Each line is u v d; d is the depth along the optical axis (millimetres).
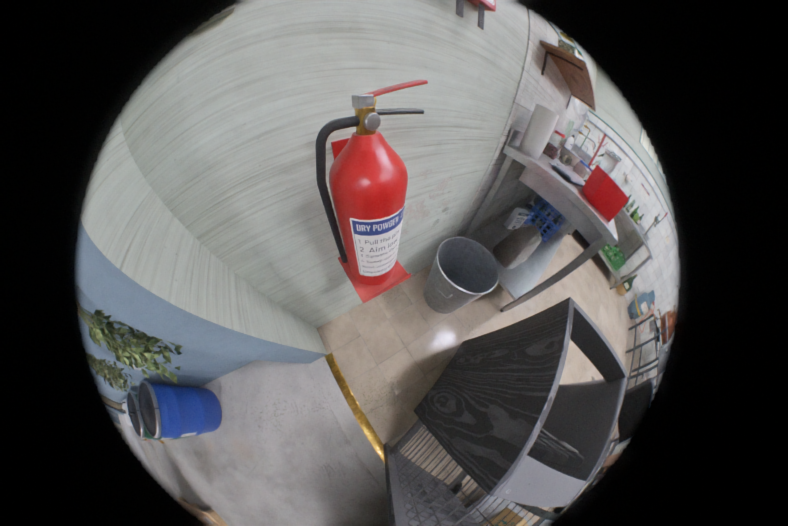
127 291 73
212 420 530
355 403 751
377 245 337
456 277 1069
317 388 787
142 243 100
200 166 165
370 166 214
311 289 627
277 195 297
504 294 1072
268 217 321
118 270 54
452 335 939
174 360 395
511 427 211
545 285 638
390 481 332
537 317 398
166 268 144
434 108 299
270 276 453
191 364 490
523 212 997
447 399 551
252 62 94
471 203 797
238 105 137
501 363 426
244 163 213
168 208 162
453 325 971
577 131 652
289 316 629
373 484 507
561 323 279
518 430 190
